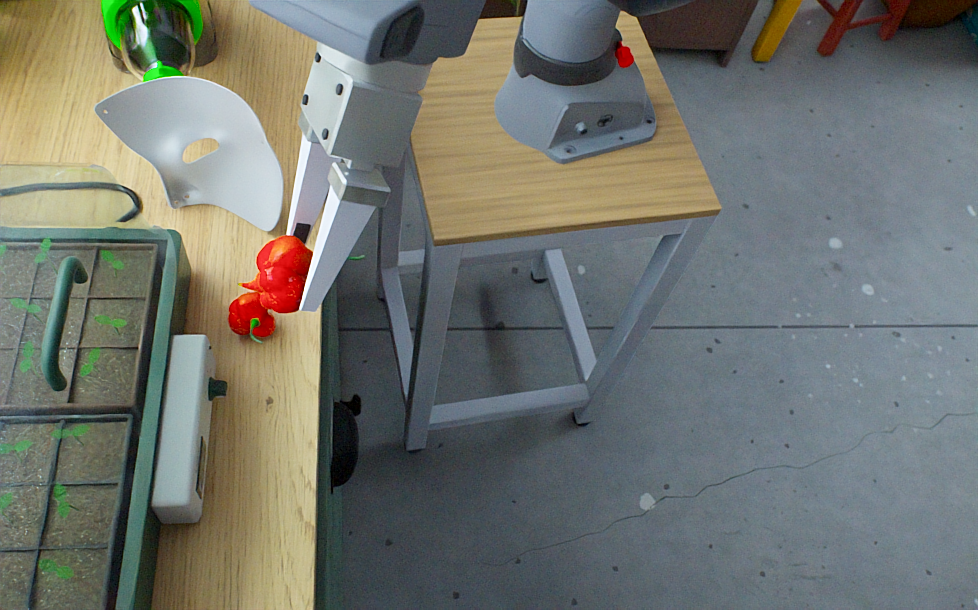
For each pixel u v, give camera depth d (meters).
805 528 1.654
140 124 0.791
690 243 1.163
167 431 0.665
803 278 1.978
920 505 1.708
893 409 1.819
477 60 1.196
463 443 1.665
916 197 2.157
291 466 0.719
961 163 2.241
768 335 1.883
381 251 1.643
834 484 1.710
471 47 1.208
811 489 1.699
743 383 1.810
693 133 2.187
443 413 1.544
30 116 0.884
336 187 0.436
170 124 0.803
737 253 1.995
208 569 0.667
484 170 1.091
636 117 1.130
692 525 1.631
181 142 0.807
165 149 0.808
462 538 1.566
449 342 1.781
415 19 0.375
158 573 0.661
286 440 0.731
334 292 0.972
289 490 0.708
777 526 1.649
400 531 1.560
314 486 0.712
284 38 0.987
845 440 1.766
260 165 0.815
